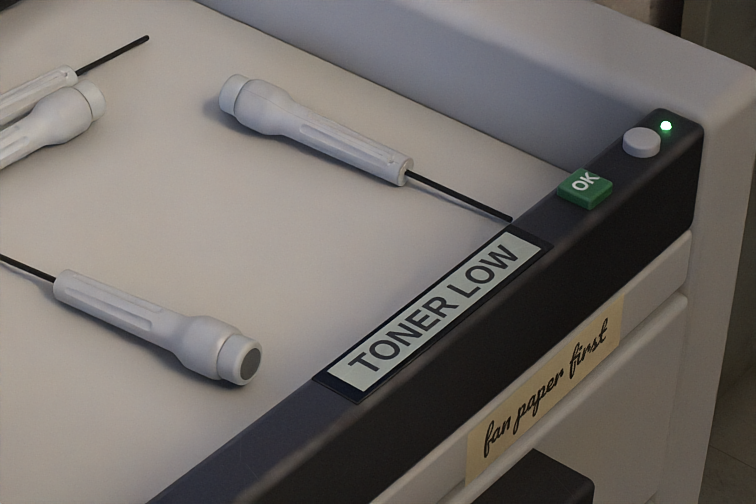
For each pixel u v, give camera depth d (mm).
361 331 716
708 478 1934
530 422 706
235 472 598
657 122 729
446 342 642
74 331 725
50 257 760
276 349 711
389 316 722
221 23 885
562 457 729
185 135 819
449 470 676
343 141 789
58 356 715
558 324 695
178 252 759
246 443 608
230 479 596
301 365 704
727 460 1952
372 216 769
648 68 758
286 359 707
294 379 698
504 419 690
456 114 818
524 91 787
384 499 651
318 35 857
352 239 759
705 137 734
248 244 760
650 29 780
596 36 778
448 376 650
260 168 798
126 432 682
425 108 825
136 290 742
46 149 816
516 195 775
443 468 672
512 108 795
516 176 784
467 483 688
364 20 834
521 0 801
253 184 790
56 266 756
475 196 776
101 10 899
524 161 792
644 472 793
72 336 723
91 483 663
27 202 789
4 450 678
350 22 840
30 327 728
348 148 789
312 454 607
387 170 779
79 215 780
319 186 787
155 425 684
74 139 821
